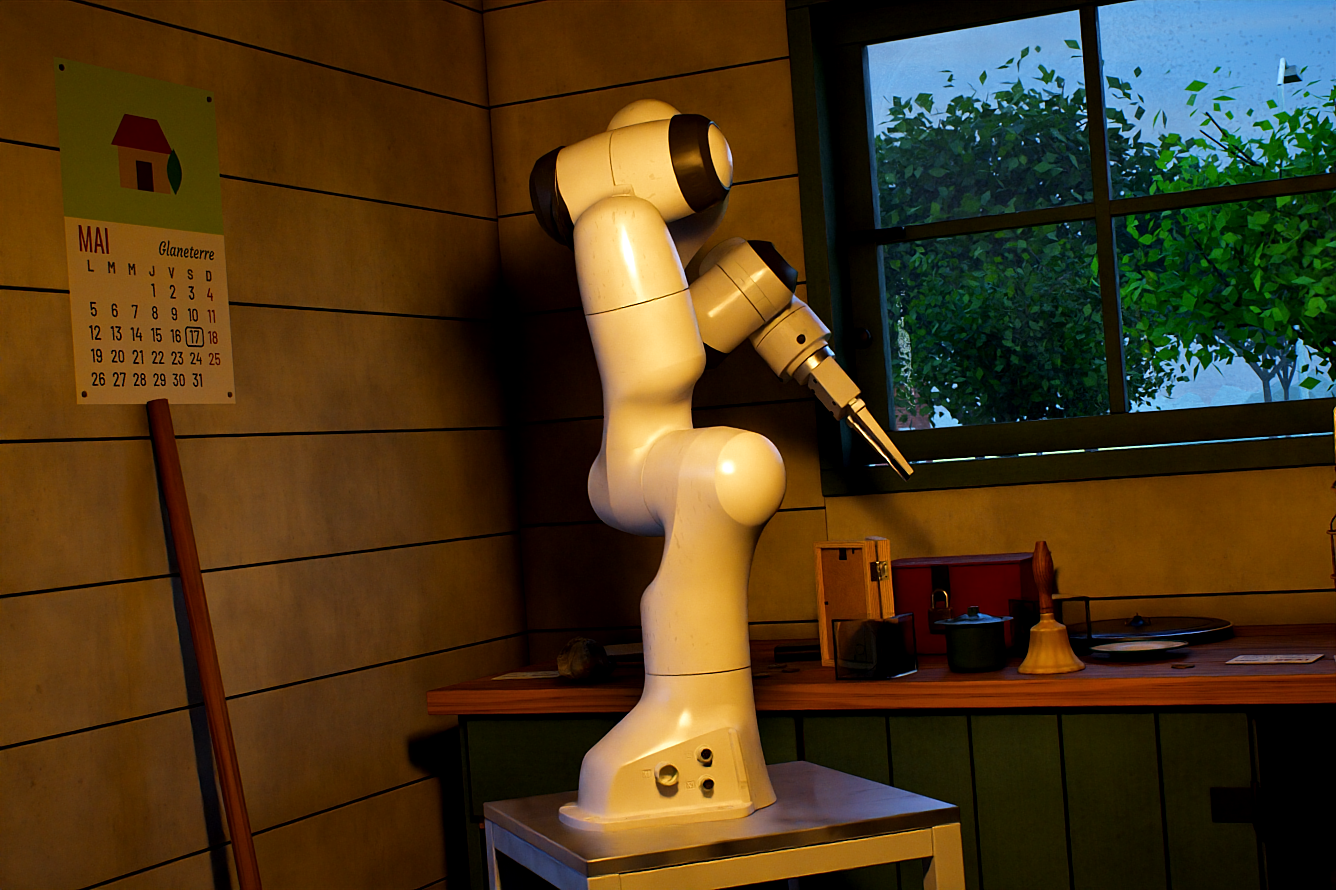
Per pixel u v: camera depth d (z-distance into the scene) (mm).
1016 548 2887
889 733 2420
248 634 2586
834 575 2597
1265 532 2733
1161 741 2265
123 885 2336
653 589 1965
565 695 2576
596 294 1939
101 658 2331
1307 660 2272
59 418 2297
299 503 2708
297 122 2769
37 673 2235
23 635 2219
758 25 3048
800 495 3034
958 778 2372
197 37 2580
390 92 2993
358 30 2926
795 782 2095
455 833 3006
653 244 1933
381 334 2923
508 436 3242
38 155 2295
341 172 2859
